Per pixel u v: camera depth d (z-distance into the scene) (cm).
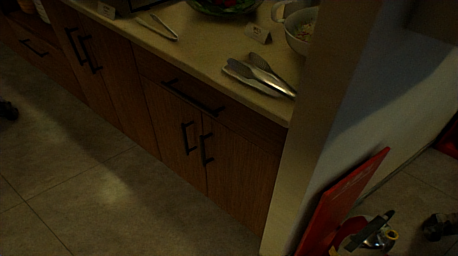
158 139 143.8
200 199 157.5
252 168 103.4
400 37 56.5
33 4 173.6
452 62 89.6
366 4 46.6
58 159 174.0
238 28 98.2
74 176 166.9
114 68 127.3
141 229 147.9
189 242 143.8
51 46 164.1
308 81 62.3
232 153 106.1
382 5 45.5
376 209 153.7
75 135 184.9
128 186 162.7
